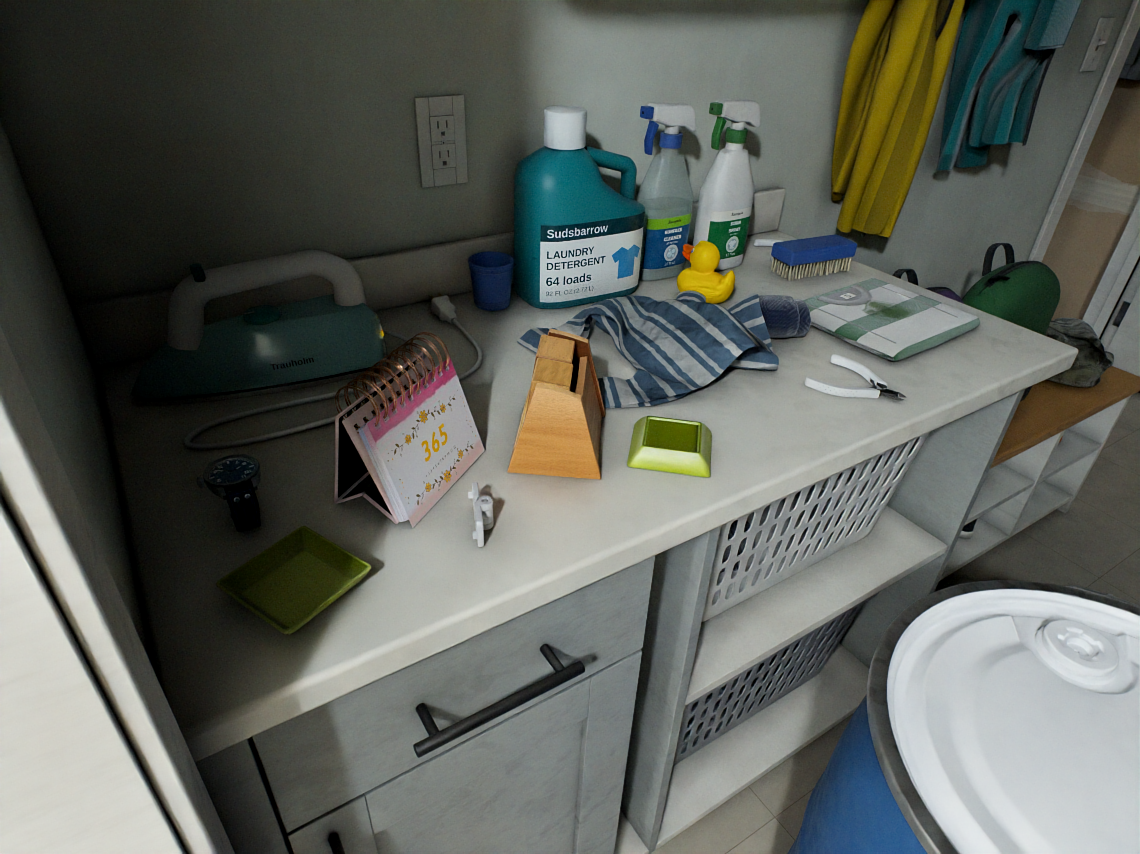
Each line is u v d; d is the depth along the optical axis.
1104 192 2.923
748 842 1.306
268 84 0.840
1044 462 1.807
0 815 0.334
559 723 0.786
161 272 0.876
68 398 0.552
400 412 0.643
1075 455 1.945
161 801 0.391
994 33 1.402
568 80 1.041
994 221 1.880
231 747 0.538
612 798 0.959
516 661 0.684
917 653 0.761
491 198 1.066
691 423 0.782
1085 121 1.873
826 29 1.255
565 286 1.044
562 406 0.678
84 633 0.317
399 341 0.961
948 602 0.801
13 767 0.325
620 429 0.801
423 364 0.712
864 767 0.708
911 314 1.046
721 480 0.729
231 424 0.783
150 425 0.777
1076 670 0.731
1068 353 1.003
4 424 0.260
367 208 0.974
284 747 0.569
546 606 0.667
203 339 0.799
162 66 0.778
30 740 0.323
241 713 0.495
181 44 0.778
